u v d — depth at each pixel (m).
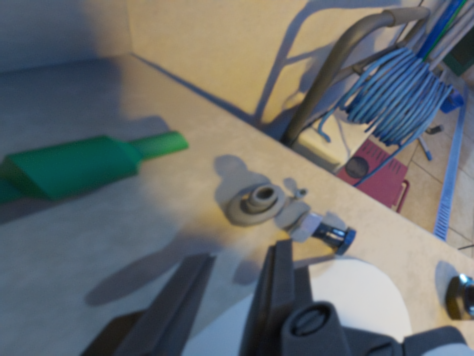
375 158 0.824
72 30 0.115
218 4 0.190
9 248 0.088
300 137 0.455
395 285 0.198
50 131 0.109
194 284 0.052
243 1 0.208
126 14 0.128
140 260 0.109
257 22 0.243
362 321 0.158
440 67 2.267
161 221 0.120
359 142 0.559
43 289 0.089
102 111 0.125
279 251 0.068
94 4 0.114
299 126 0.351
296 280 0.066
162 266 0.113
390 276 0.199
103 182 0.107
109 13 0.122
